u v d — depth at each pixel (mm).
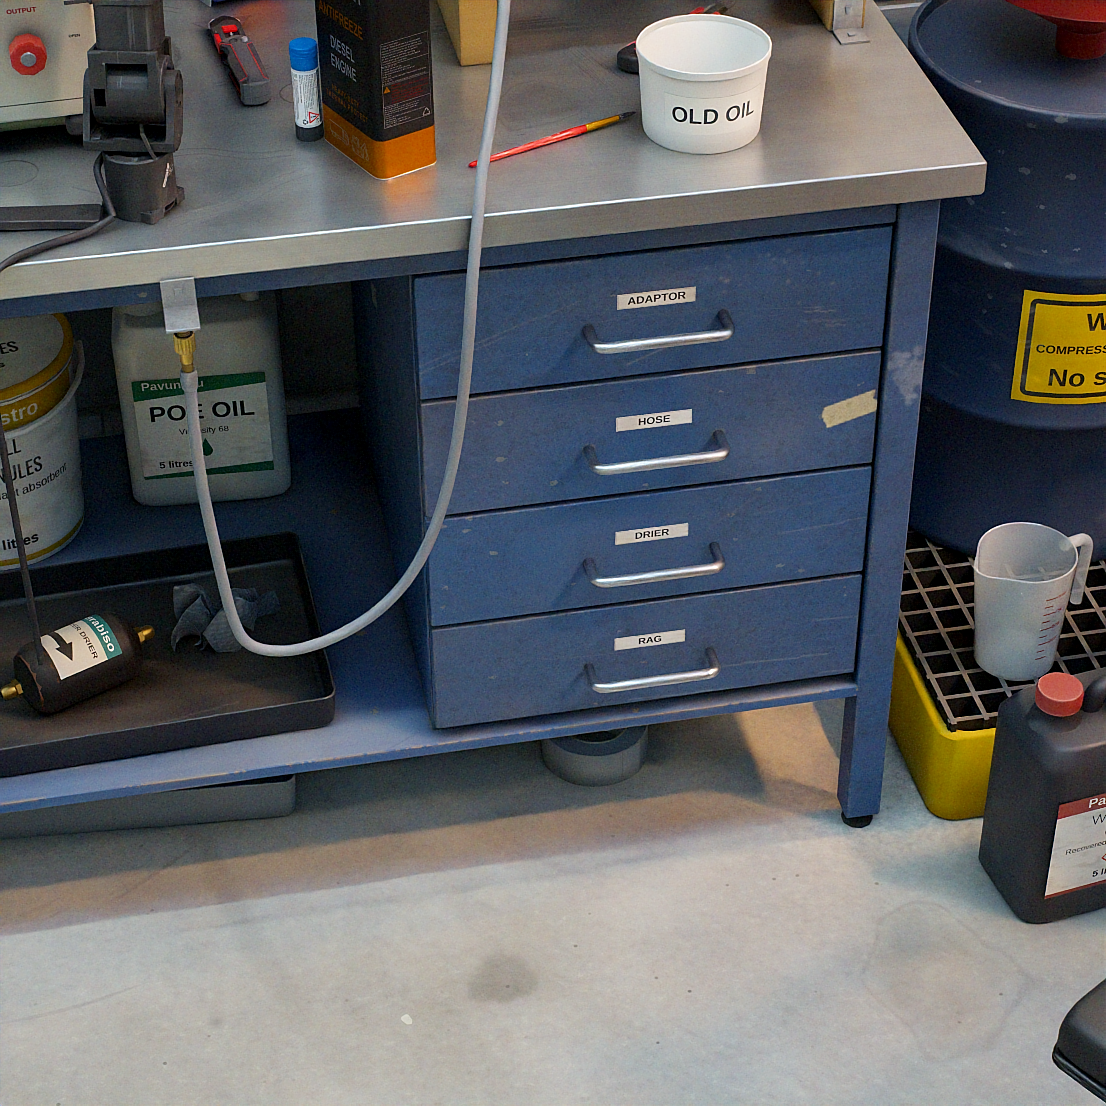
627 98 2317
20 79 2193
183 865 2716
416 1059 2491
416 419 2328
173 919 2651
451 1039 2512
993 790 2623
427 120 2188
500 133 2264
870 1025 2522
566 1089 2458
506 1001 2553
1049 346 2717
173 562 2761
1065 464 2812
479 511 2393
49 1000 2560
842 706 2919
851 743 2672
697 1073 2473
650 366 2320
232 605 2318
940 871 2698
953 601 2870
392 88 2147
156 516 2875
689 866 2708
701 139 2216
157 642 2682
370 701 2608
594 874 2699
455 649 2485
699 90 2182
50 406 2700
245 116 2296
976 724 2695
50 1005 2554
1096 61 2667
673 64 2285
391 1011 2543
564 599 2473
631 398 2338
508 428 2331
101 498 2905
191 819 2758
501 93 2328
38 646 2295
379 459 2809
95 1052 2503
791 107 2300
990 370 2762
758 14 2461
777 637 2560
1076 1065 1532
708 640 2544
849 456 2432
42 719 2582
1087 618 2841
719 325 2307
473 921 2644
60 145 2253
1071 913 2633
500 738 2565
